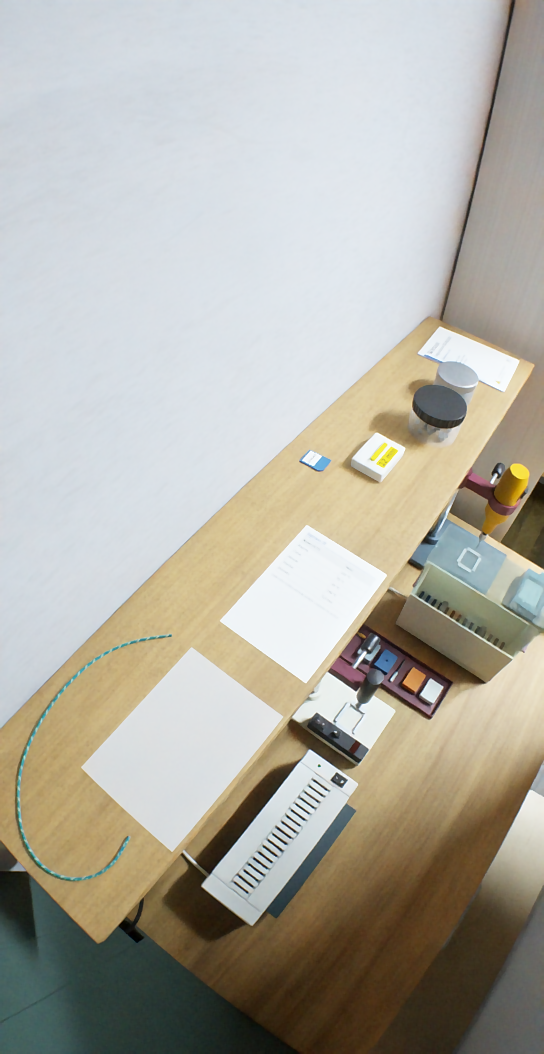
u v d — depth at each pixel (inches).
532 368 29.77
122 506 16.96
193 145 10.70
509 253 28.22
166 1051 14.35
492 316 32.21
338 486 23.67
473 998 38.21
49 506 14.00
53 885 14.14
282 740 34.49
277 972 25.78
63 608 17.05
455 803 31.74
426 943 26.55
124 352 13.22
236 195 12.95
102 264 10.92
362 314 24.13
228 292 15.28
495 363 29.52
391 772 33.13
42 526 14.17
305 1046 23.03
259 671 18.68
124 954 21.23
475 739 34.26
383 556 21.54
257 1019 24.04
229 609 20.11
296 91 11.95
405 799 32.04
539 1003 18.34
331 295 20.63
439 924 27.21
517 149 23.15
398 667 37.45
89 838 15.12
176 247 12.45
